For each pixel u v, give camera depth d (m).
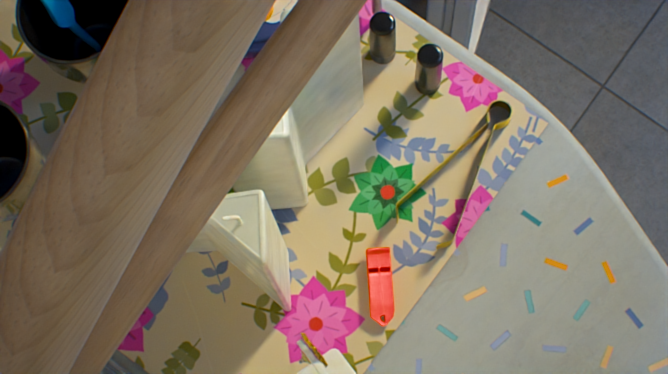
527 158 0.977
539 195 0.971
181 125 0.193
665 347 0.945
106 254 0.198
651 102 1.893
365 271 0.960
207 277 0.962
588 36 1.916
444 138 0.979
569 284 0.957
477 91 0.986
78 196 0.187
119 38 0.181
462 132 0.980
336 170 0.976
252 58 0.996
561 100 1.896
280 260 0.875
